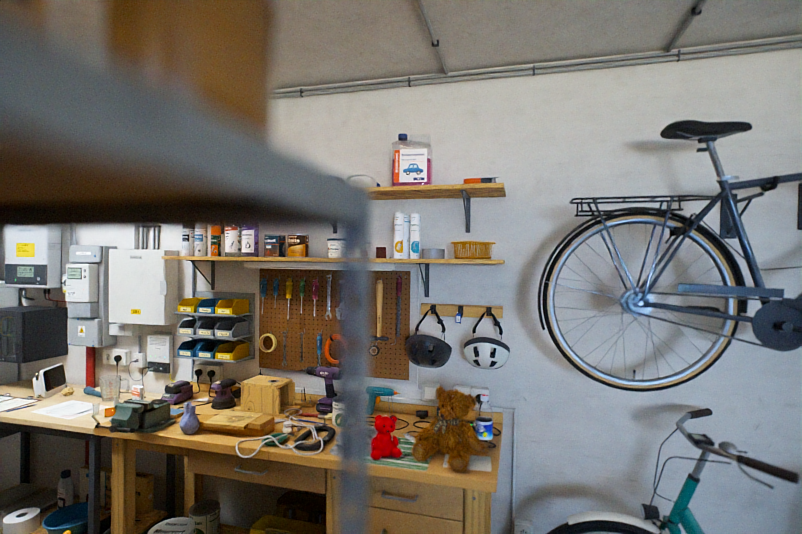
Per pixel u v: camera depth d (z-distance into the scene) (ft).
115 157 0.636
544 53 6.512
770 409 6.081
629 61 6.504
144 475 8.425
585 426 6.696
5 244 9.776
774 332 5.063
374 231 7.547
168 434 6.297
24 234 8.970
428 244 7.306
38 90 0.535
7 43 0.504
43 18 1.561
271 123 1.469
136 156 0.671
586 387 6.689
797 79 5.981
